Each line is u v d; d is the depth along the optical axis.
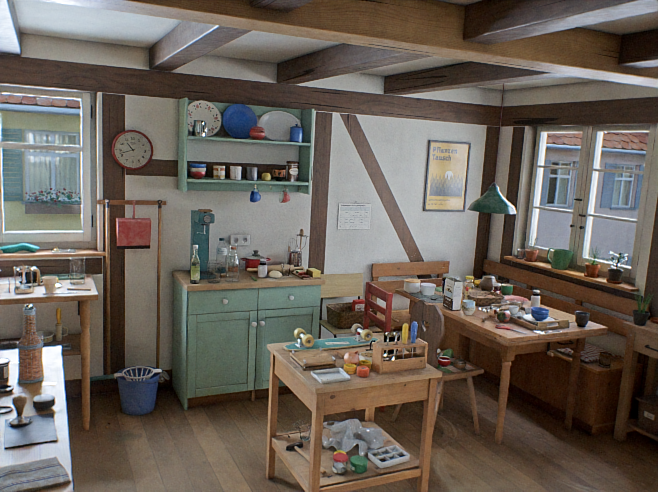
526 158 5.152
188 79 4.195
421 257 5.281
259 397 4.372
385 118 4.906
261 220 4.596
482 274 5.605
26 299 3.436
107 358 4.164
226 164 4.408
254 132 4.254
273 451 3.282
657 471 3.620
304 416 4.106
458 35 2.478
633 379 3.937
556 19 2.039
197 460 3.459
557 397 4.306
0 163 3.880
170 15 2.119
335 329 4.608
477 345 5.096
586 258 4.650
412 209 5.161
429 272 5.289
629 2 1.783
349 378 2.765
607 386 4.029
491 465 3.584
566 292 4.702
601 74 2.938
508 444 3.861
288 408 4.219
